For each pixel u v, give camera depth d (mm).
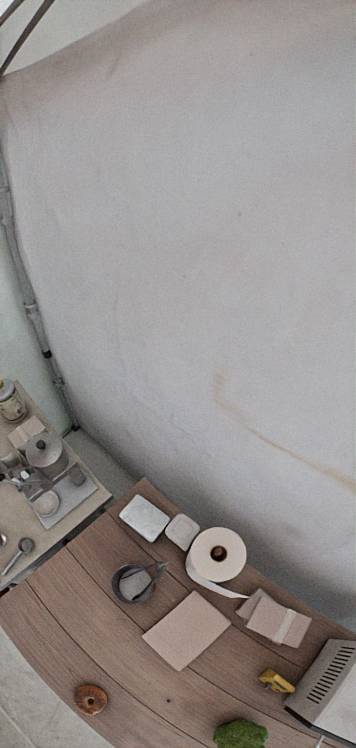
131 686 437
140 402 854
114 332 711
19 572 646
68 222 589
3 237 910
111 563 708
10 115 488
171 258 470
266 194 302
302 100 178
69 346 1094
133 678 457
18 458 869
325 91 155
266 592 649
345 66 117
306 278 304
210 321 460
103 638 540
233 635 559
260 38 139
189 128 271
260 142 251
